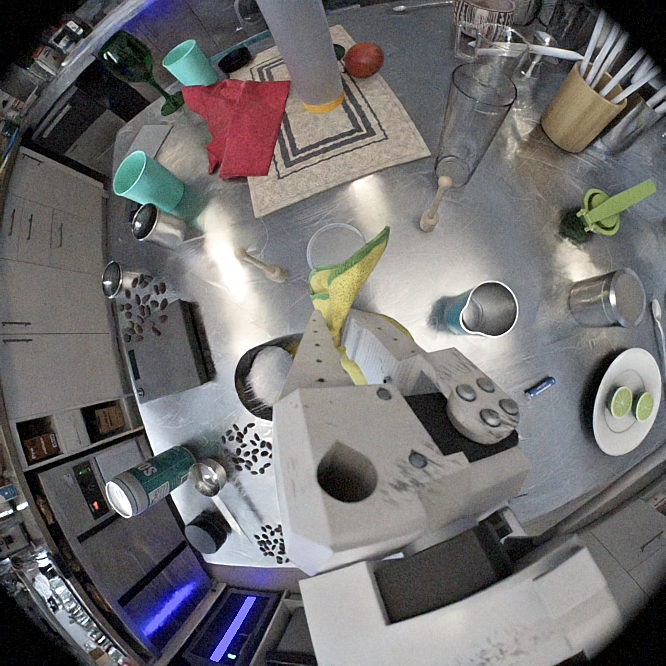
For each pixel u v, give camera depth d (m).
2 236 0.716
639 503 0.755
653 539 0.487
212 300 0.368
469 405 0.065
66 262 1.148
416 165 0.314
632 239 0.248
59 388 0.967
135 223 0.328
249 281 0.357
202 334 0.371
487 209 0.298
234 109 0.332
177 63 0.294
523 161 0.284
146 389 0.367
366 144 0.323
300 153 0.340
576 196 0.269
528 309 0.289
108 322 1.412
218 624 0.987
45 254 0.999
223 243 0.366
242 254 0.241
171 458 0.332
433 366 0.077
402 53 0.313
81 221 1.279
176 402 0.382
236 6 0.624
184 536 1.428
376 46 0.252
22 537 0.612
